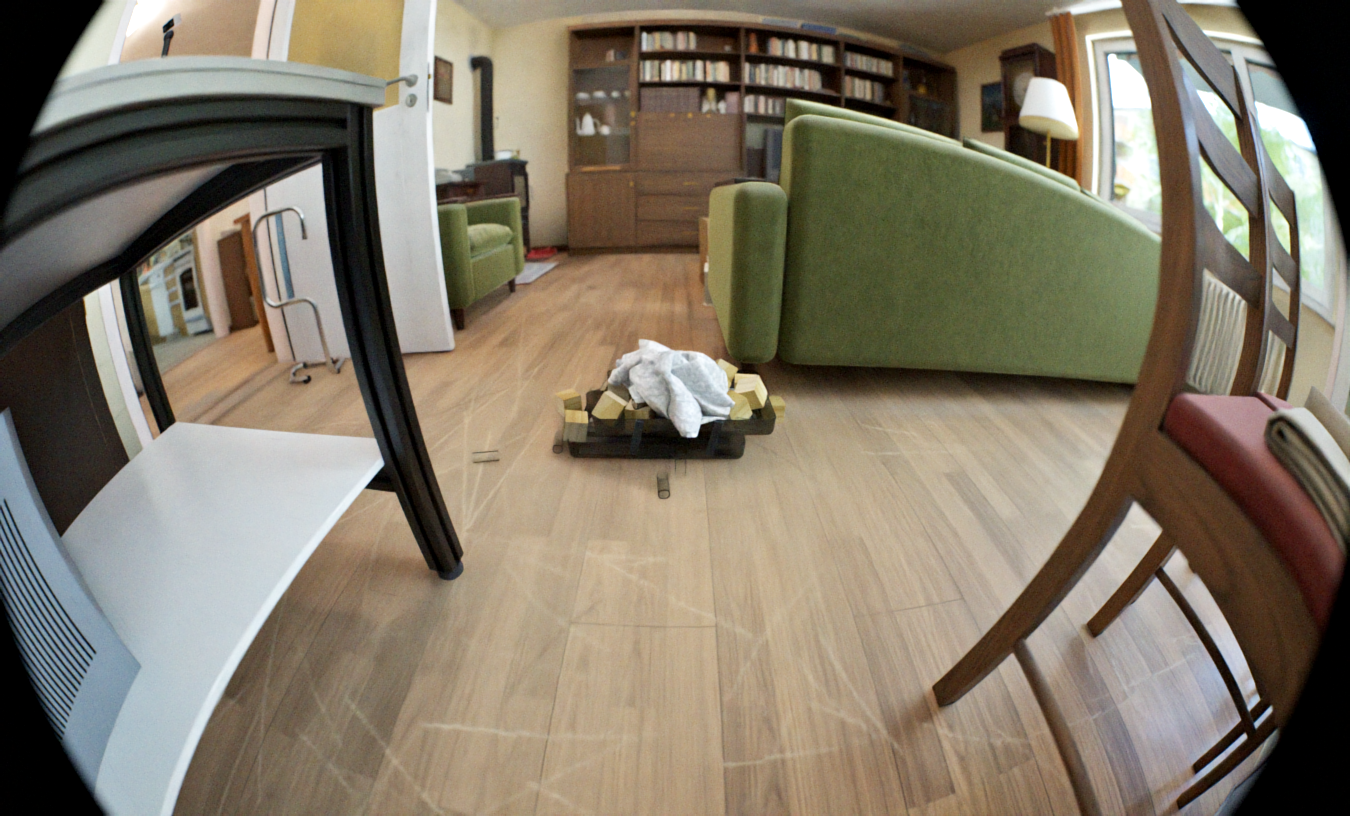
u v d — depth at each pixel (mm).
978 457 893
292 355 1529
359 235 366
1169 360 154
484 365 1396
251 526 346
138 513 294
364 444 520
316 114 252
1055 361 1050
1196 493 124
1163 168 121
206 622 215
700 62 2972
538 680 469
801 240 947
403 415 496
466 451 934
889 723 393
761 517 755
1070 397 1200
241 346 1891
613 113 3388
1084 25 1037
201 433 520
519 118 3388
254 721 289
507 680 463
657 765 375
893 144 817
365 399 453
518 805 315
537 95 3286
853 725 401
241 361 1617
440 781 321
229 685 316
